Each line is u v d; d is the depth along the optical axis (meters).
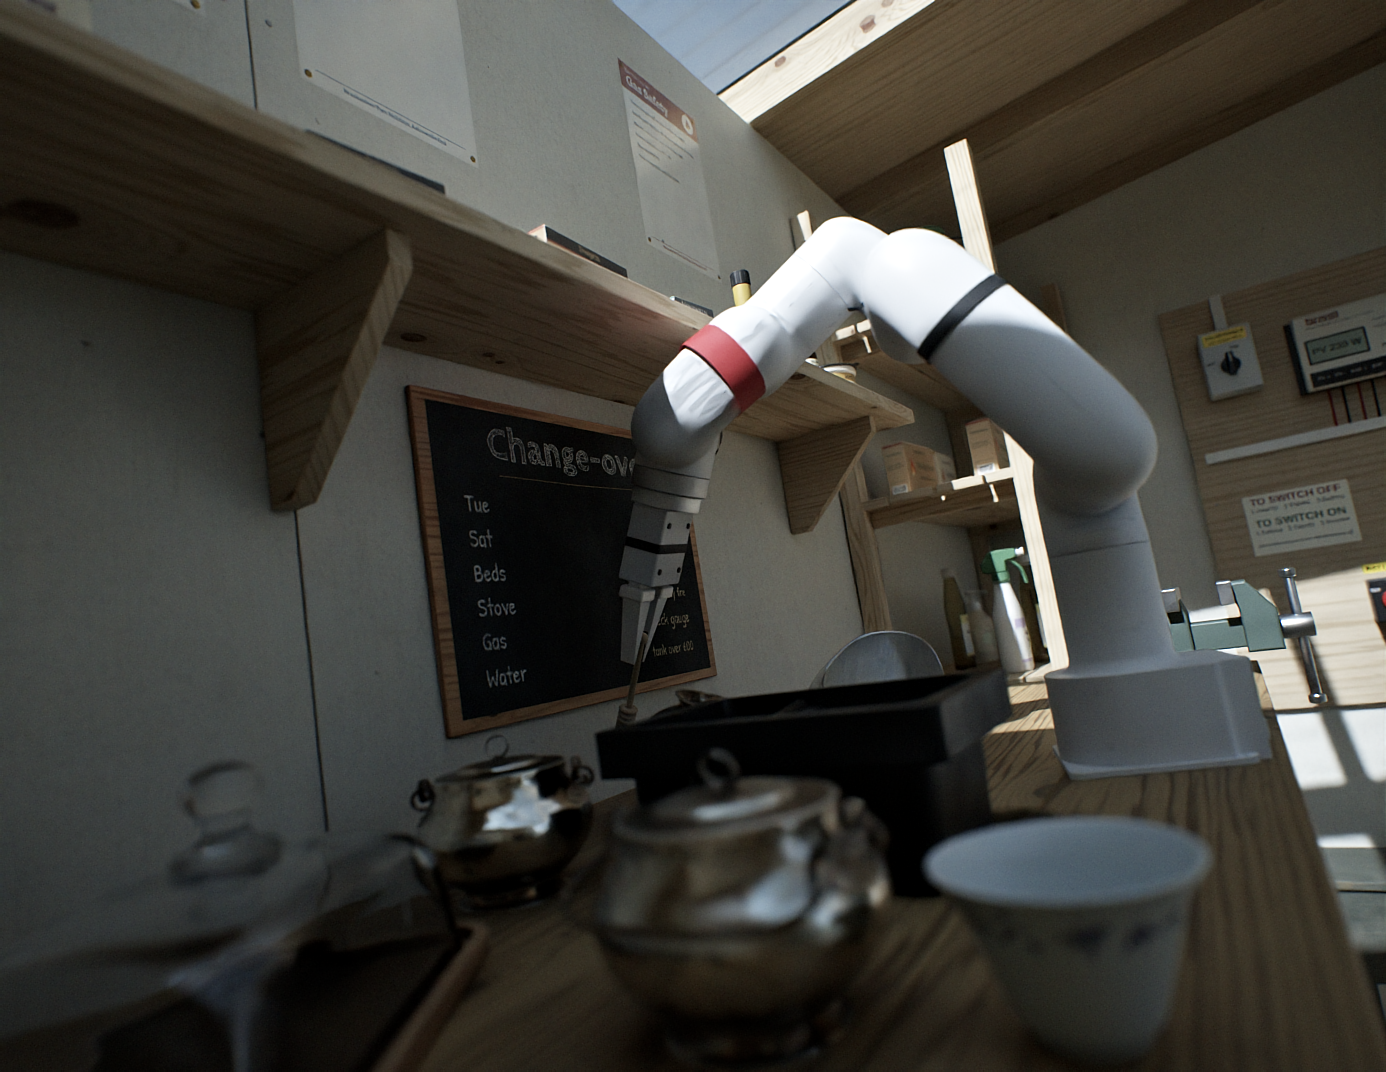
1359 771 1.906
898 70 1.658
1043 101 1.810
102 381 0.547
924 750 0.409
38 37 0.367
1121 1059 0.255
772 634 1.256
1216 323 2.047
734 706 0.643
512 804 0.517
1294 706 1.961
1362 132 1.920
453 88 0.894
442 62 0.888
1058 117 1.814
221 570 0.587
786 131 1.768
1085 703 0.641
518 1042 0.336
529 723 0.806
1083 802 0.561
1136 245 2.179
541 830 0.512
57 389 0.524
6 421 0.498
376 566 0.696
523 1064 0.317
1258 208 2.031
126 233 0.514
